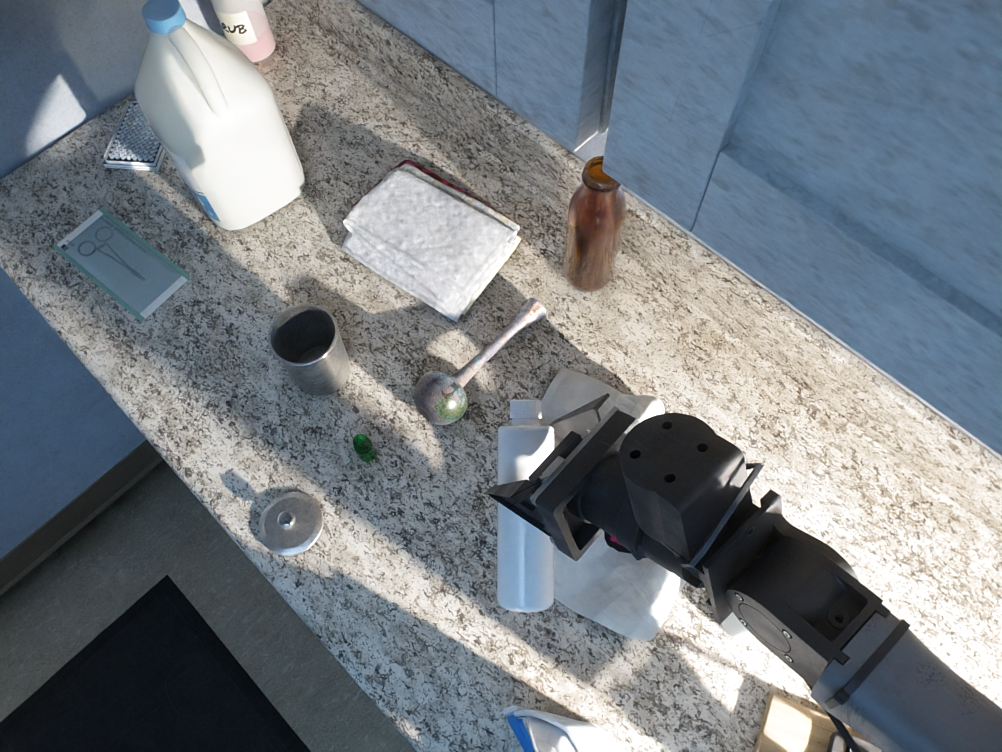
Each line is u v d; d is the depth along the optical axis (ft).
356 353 3.125
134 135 3.650
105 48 3.598
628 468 1.448
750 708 2.503
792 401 2.973
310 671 5.412
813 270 1.017
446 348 3.122
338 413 3.011
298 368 2.778
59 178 3.584
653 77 0.987
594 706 2.521
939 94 0.745
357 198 3.473
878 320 0.990
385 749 5.178
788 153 0.942
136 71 3.797
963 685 1.249
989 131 0.733
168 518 5.931
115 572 5.760
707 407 2.974
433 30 1.298
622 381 3.033
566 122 1.198
